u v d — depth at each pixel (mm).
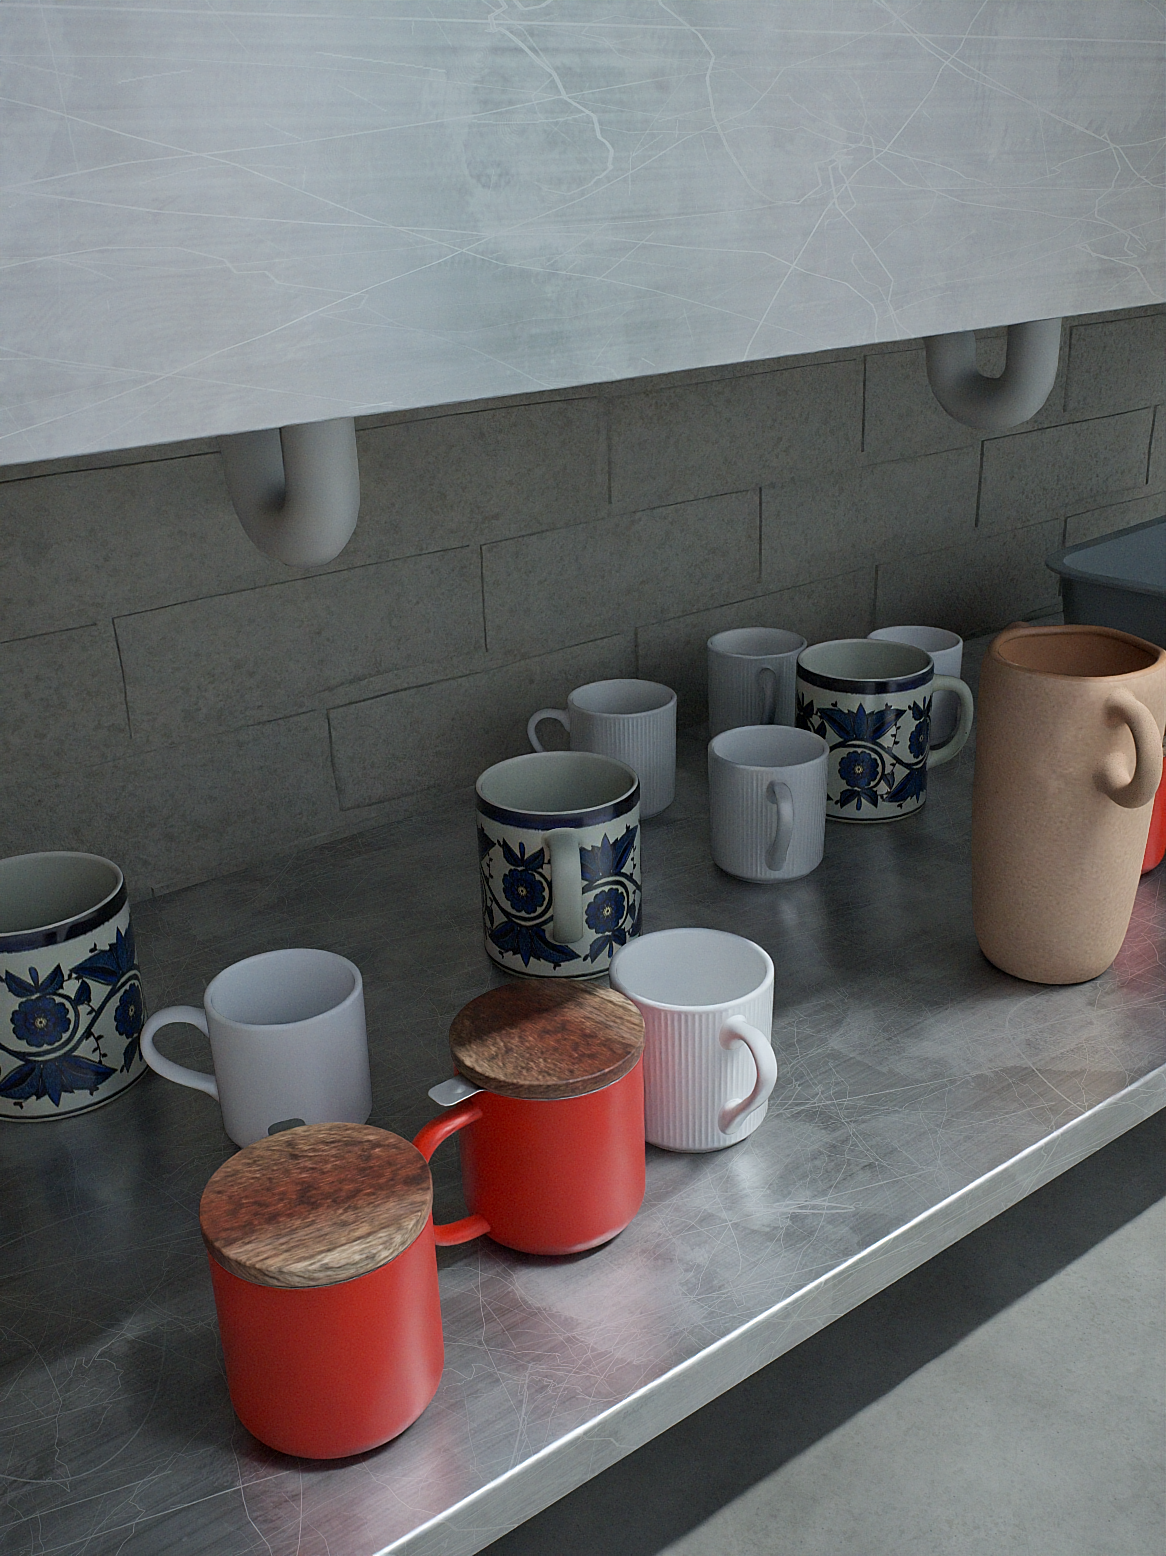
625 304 433
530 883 900
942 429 1457
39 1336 657
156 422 359
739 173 444
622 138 416
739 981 791
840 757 1110
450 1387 622
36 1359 644
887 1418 853
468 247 396
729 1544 779
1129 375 1615
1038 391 1017
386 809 1190
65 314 339
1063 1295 939
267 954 793
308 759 1129
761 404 1303
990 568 1565
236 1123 757
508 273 406
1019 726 839
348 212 373
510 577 1194
